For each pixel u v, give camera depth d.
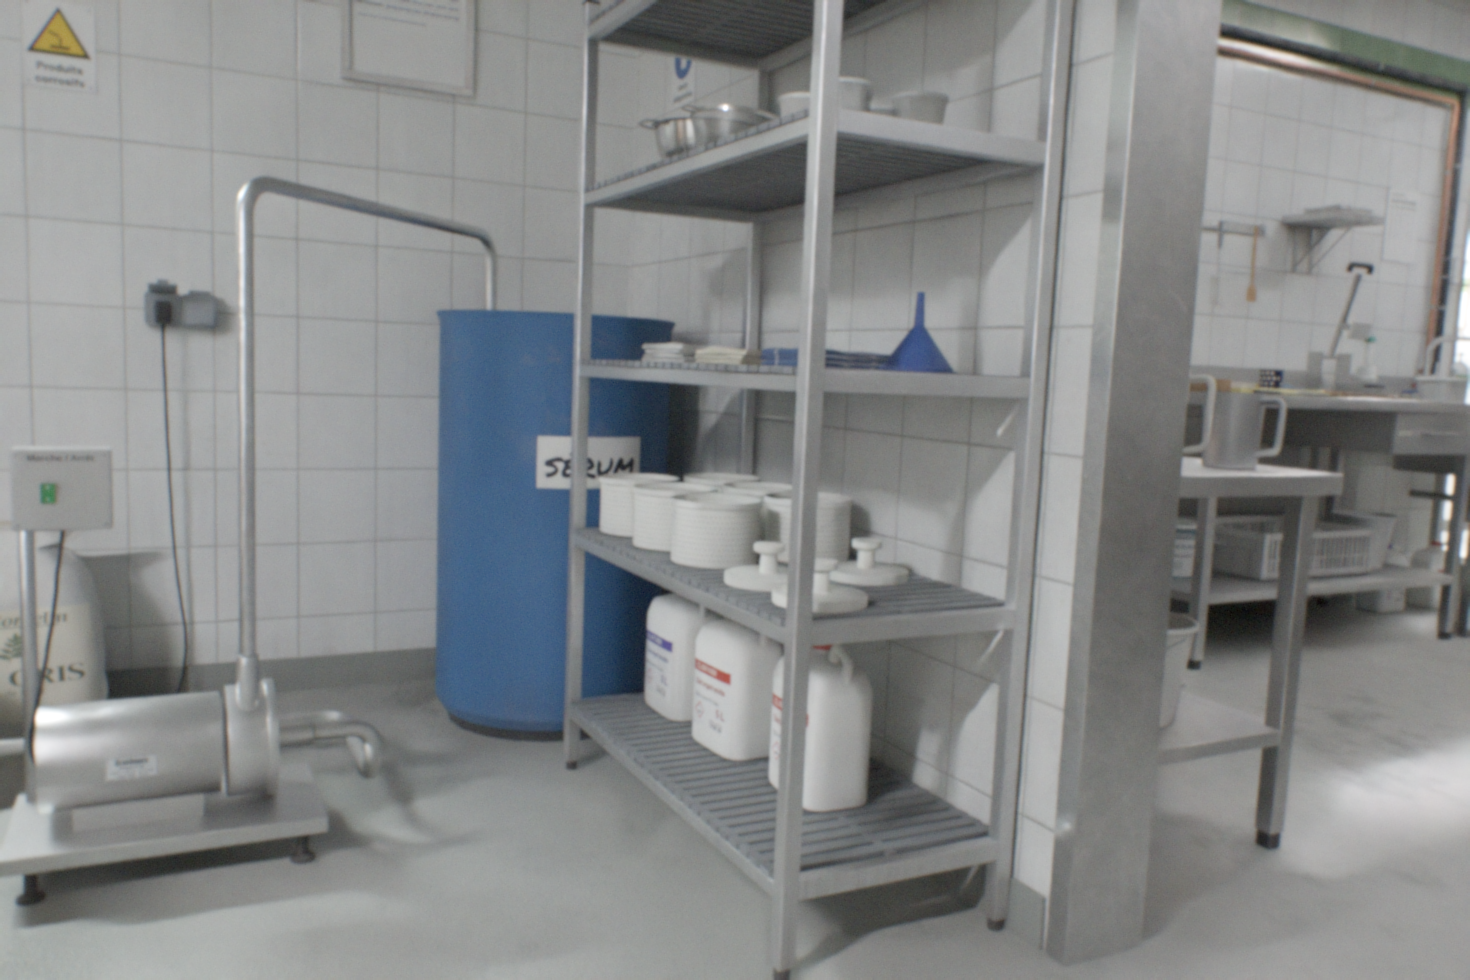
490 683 2.717
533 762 2.607
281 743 2.109
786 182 2.167
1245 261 4.561
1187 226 1.723
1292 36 4.528
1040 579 1.839
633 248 3.354
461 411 2.697
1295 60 4.552
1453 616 4.317
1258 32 4.381
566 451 2.645
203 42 2.809
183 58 2.793
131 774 1.935
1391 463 5.140
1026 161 1.740
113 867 1.999
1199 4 1.681
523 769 2.560
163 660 2.934
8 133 2.650
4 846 1.860
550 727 2.728
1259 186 4.546
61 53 2.675
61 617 2.590
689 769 2.148
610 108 3.298
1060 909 1.798
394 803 2.335
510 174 3.190
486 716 2.730
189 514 2.921
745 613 1.782
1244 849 2.282
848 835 1.875
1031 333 1.788
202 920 1.827
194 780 1.991
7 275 2.682
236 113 2.860
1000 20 1.905
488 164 3.159
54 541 2.616
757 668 2.190
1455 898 2.098
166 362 2.856
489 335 2.632
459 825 2.239
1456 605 4.692
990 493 1.945
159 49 2.768
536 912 1.900
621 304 3.384
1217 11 1.699
